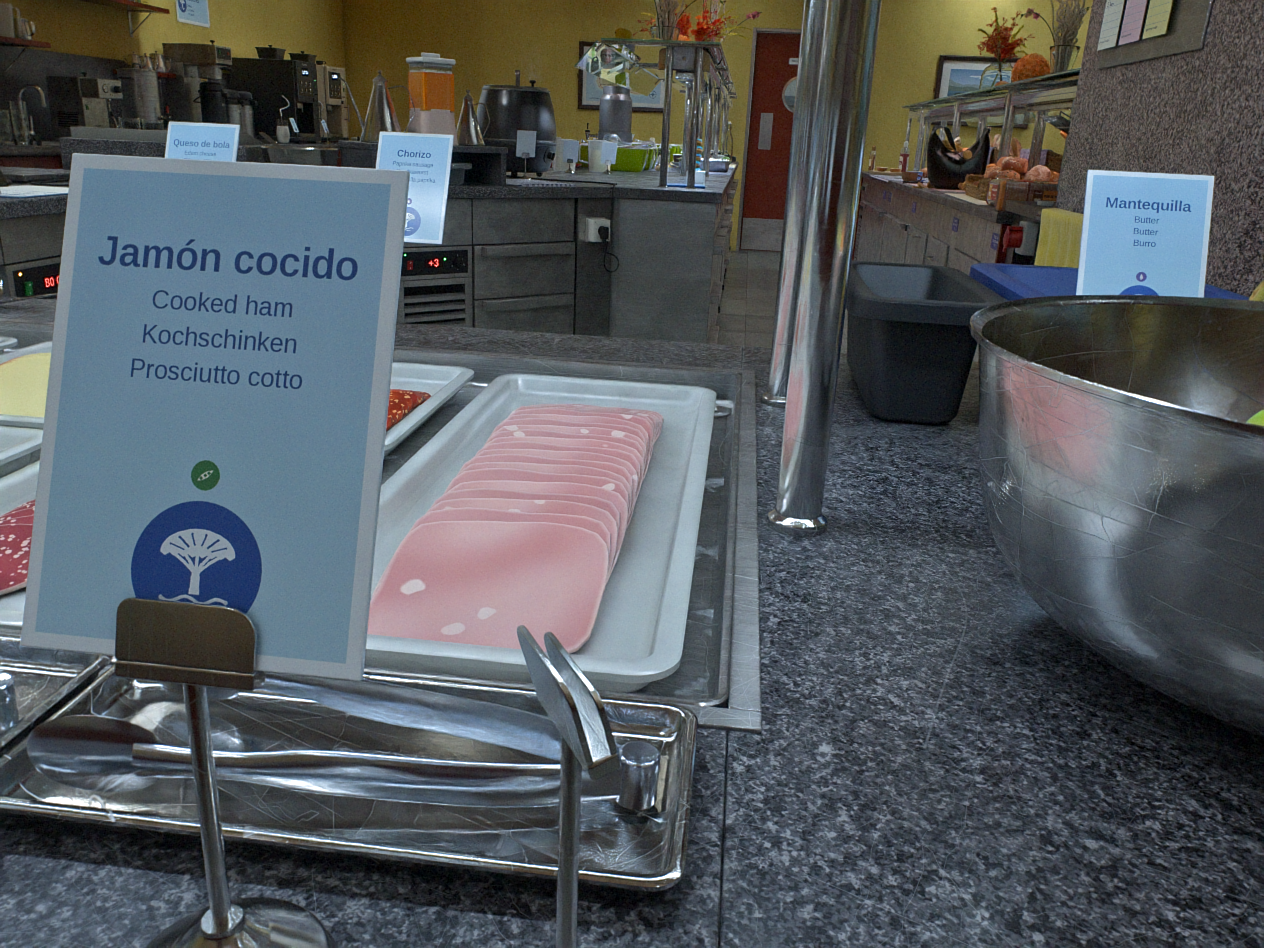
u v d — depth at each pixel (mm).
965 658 398
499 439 638
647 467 645
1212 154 1097
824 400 493
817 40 673
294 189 201
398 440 667
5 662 358
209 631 197
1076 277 862
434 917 256
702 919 259
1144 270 604
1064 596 344
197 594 199
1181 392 505
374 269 199
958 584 465
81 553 202
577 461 600
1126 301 495
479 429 732
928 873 279
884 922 261
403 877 269
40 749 283
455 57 9675
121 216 205
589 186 3655
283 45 8513
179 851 274
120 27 6323
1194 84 1156
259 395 200
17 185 2502
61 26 5788
